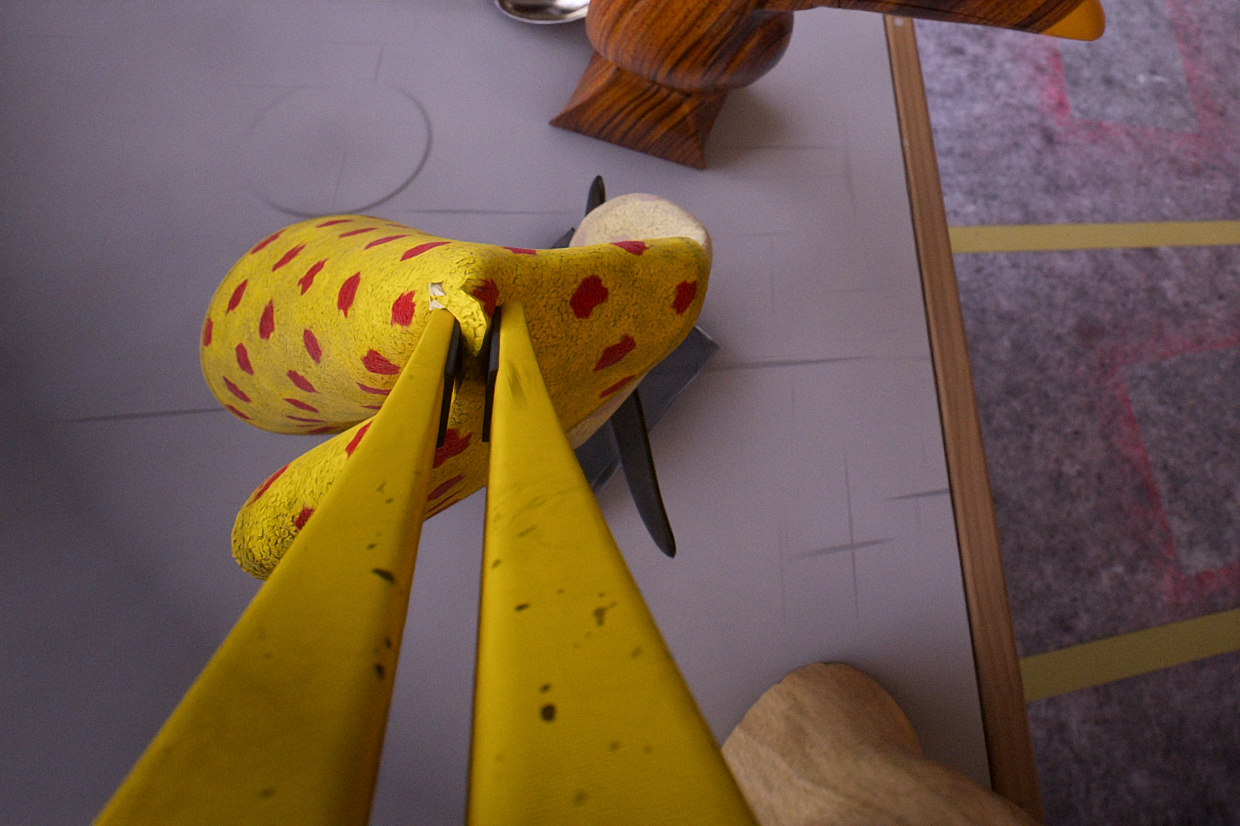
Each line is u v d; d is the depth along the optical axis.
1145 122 1.556
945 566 0.304
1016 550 1.075
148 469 0.247
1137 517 1.150
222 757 0.054
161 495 0.245
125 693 0.222
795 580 0.286
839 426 0.318
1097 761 0.978
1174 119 1.585
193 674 0.228
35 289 0.261
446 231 0.309
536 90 0.351
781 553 0.289
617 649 0.066
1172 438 1.231
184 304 0.272
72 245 0.270
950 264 0.370
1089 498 1.142
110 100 0.296
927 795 0.198
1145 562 1.121
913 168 0.391
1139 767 0.989
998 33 1.554
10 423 0.243
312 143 0.311
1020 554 1.074
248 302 0.202
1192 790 0.995
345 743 0.056
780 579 0.285
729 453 0.301
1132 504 1.158
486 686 0.062
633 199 0.247
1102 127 1.514
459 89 0.340
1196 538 1.162
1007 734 0.282
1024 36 1.572
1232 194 1.531
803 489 0.302
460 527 0.264
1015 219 1.346
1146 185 1.474
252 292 0.203
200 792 0.051
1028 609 1.042
